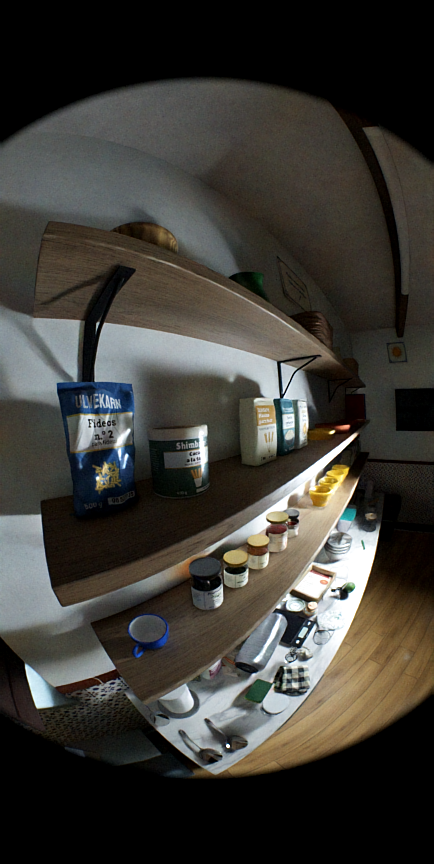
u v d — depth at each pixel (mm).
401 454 2126
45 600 265
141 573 174
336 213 621
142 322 405
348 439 801
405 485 2059
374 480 2438
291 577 484
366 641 751
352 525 1330
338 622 549
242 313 393
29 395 289
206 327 465
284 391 838
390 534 1914
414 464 1963
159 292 295
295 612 694
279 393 845
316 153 262
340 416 1672
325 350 659
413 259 699
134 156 308
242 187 577
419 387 1852
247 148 323
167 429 324
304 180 455
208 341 571
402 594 1025
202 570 408
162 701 224
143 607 405
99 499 258
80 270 197
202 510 286
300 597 775
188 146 321
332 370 996
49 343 306
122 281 236
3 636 157
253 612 380
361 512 1483
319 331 699
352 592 700
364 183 324
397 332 1876
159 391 474
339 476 1079
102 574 148
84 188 258
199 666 235
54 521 232
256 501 303
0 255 189
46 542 179
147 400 454
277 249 957
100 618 341
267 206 696
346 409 1761
